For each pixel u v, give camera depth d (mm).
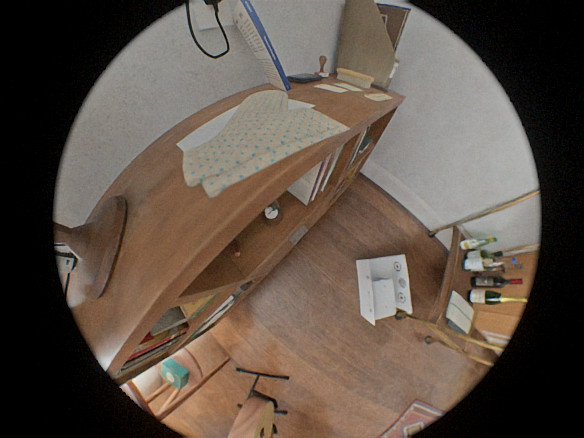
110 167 111
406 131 493
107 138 82
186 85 141
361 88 259
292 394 375
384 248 714
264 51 130
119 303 53
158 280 68
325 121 140
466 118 222
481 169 277
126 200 102
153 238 82
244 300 604
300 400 356
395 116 478
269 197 116
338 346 500
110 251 63
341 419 272
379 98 224
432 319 334
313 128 131
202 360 429
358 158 498
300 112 150
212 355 453
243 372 415
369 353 467
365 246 723
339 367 445
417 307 548
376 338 502
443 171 461
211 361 435
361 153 514
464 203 438
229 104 192
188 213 92
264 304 599
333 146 147
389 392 326
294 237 420
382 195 874
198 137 142
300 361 470
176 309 232
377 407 284
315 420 281
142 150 155
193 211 93
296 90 215
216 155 107
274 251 366
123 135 106
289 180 124
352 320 557
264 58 154
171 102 144
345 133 145
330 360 467
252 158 108
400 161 647
